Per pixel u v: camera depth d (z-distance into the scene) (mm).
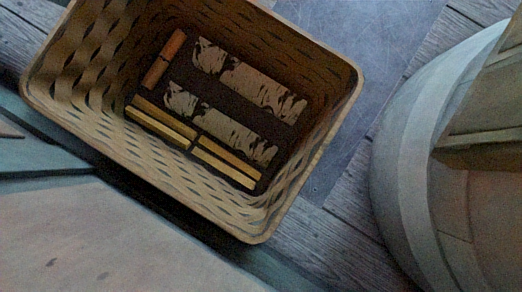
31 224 213
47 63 371
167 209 398
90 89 462
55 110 373
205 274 298
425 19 574
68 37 376
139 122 548
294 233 557
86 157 402
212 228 435
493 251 291
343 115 361
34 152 320
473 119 291
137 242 278
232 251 394
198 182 441
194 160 556
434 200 380
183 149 557
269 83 510
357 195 562
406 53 571
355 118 565
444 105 397
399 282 554
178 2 481
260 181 555
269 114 561
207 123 521
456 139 301
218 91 562
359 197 561
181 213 416
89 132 373
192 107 514
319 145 362
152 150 467
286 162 509
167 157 474
